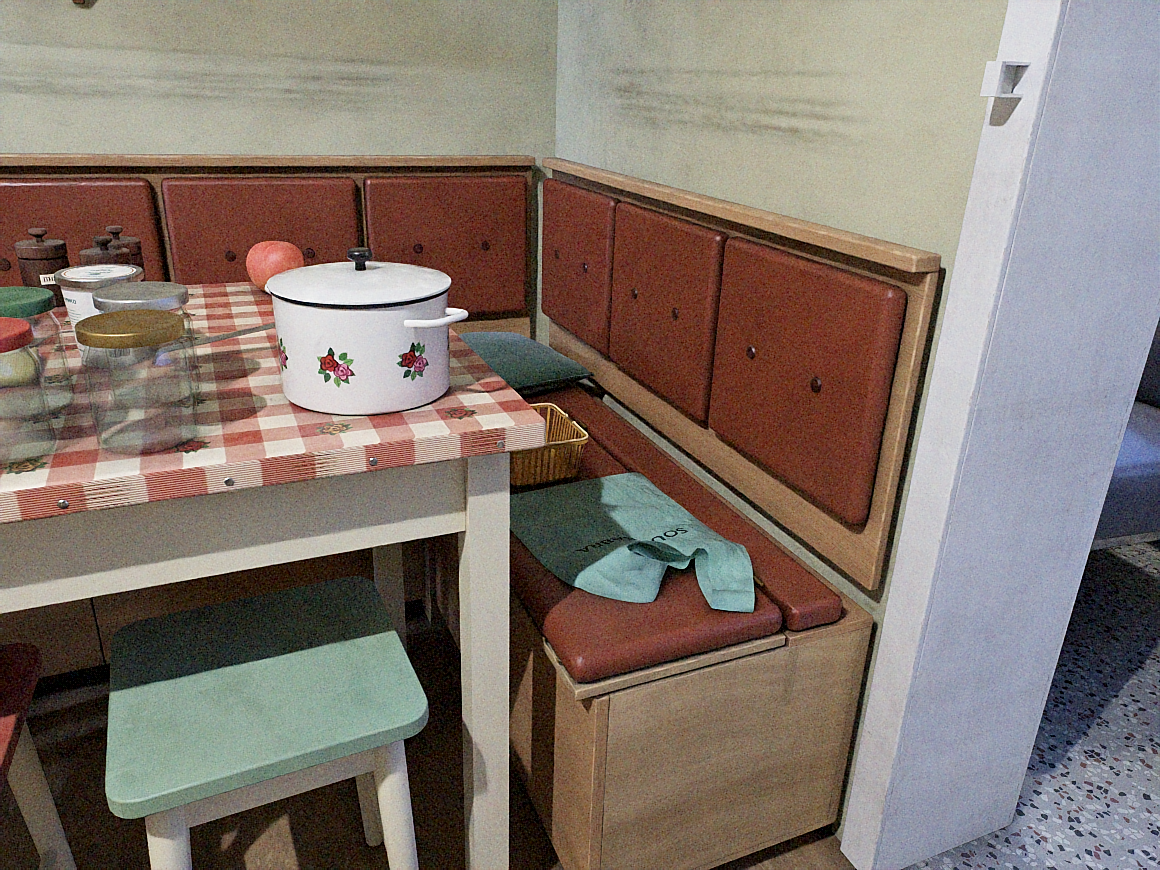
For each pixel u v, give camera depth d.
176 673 0.940
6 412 0.834
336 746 0.853
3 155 1.526
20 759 0.978
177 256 1.686
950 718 1.178
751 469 1.338
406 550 1.719
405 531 0.892
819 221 1.176
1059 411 1.034
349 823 1.308
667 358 1.475
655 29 1.510
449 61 1.822
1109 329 1.016
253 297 1.273
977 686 1.176
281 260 1.256
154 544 0.792
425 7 1.767
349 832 1.293
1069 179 0.901
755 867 1.261
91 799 1.337
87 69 1.578
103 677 1.597
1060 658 1.751
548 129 1.960
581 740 1.056
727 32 1.317
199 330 1.108
